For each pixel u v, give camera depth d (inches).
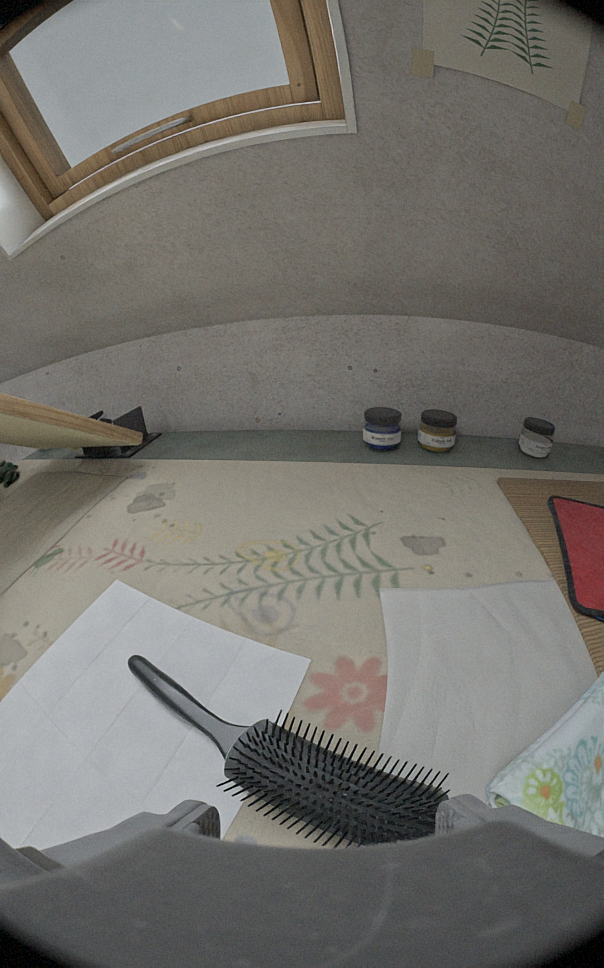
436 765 4.65
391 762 4.94
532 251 11.89
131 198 11.15
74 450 24.90
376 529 12.83
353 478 16.77
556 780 2.53
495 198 9.70
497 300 16.26
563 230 9.64
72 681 6.44
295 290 18.57
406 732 5.58
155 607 9.45
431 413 19.23
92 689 6.37
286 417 25.04
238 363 23.36
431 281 16.29
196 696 6.70
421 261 15.03
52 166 9.76
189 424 26.81
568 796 2.09
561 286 13.27
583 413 19.55
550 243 10.85
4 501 16.43
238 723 6.08
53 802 2.92
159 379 25.02
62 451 25.10
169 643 8.20
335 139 8.62
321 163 10.01
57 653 7.20
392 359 21.30
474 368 20.31
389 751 5.20
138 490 16.90
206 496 15.94
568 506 12.02
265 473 17.85
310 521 13.62
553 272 12.59
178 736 5.60
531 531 11.26
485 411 21.73
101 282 16.95
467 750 4.79
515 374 19.73
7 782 2.73
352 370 22.25
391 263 15.61
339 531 12.88
